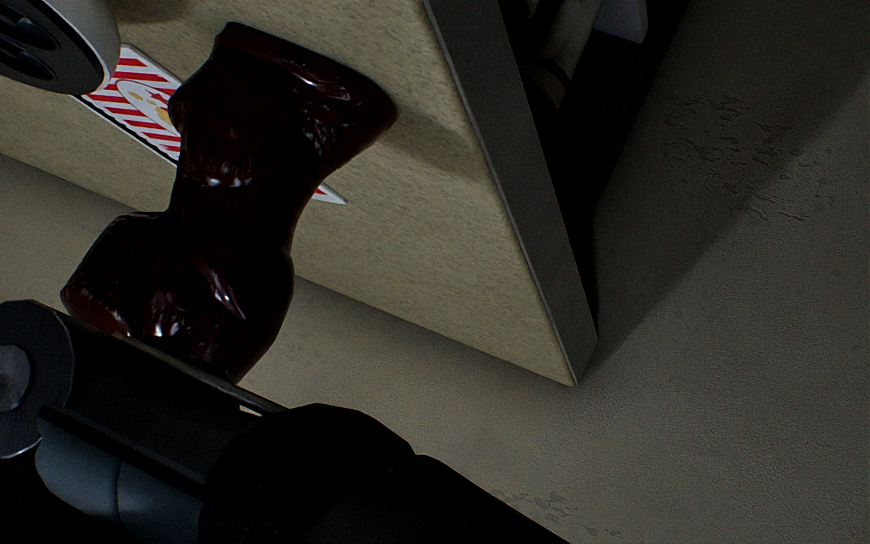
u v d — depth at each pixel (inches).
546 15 39.15
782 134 42.23
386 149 26.15
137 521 6.09
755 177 41.98
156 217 22.86
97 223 45.82
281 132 22.53
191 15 23.73
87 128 36.49
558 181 41.98
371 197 30.04
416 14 19.38
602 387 40.92
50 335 6.46
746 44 43.36
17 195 46.75
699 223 41.88
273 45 22.76
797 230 41.23
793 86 42.64
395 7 19.41
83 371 6.42
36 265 45.78
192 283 21.93
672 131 42.95
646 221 42.22
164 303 21.87
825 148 41.84
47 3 20.17
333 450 5.72
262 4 21.67
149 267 22.34
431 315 39.65
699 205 42.05
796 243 41.12
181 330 22.01
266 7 21.72
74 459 6.21
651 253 41.89
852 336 39.95
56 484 6.36
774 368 40.11
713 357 40.56
